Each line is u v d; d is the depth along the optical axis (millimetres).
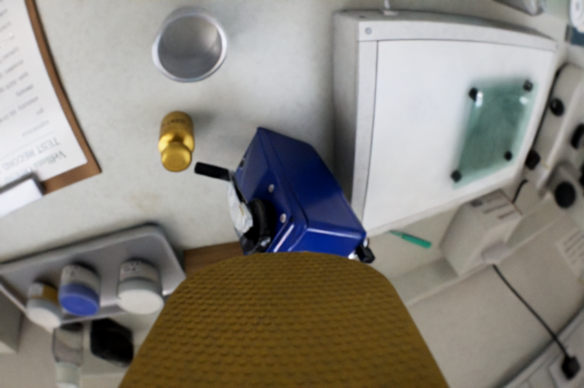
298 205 196
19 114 175
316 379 75
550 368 330
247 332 99
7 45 135
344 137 260
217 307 114
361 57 190
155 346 88
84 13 154
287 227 189
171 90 220
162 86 215
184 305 114
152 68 203
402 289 531
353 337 93
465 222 444
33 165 209
